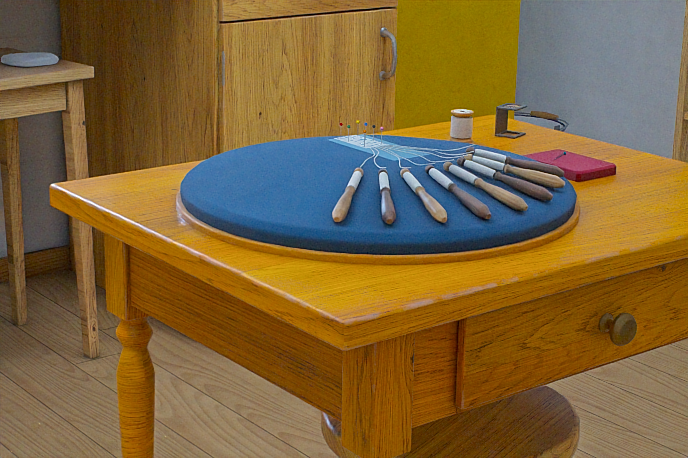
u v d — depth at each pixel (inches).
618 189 62.49
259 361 54.59
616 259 53.47
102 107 125.49
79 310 125.50
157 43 115.82
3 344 117.22
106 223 57.85
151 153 119.70
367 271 50.61
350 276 50.03
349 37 116.30
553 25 160.12
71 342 117.92
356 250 51.51
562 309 53.23
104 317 123.87
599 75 155.79
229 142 111.27
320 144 59.47
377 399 48.65
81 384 109.32
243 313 54.95
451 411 51.53
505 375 52.09
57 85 107.18
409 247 51.47
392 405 49.18
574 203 57.13
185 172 64.08
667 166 66.81
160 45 115.48
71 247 135.40
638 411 106.21
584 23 156.30
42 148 132.40
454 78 138.34
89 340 113.95
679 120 127.31
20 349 116.20
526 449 59.15
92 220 58.84
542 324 52.71
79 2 125.68
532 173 57.28
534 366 53.01
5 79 102.57
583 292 53.77
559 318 53.24
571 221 56.26
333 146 59.02
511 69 143.01
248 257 51.96
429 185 55.08
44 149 132.55
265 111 112.74
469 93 140.12
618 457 98.48
